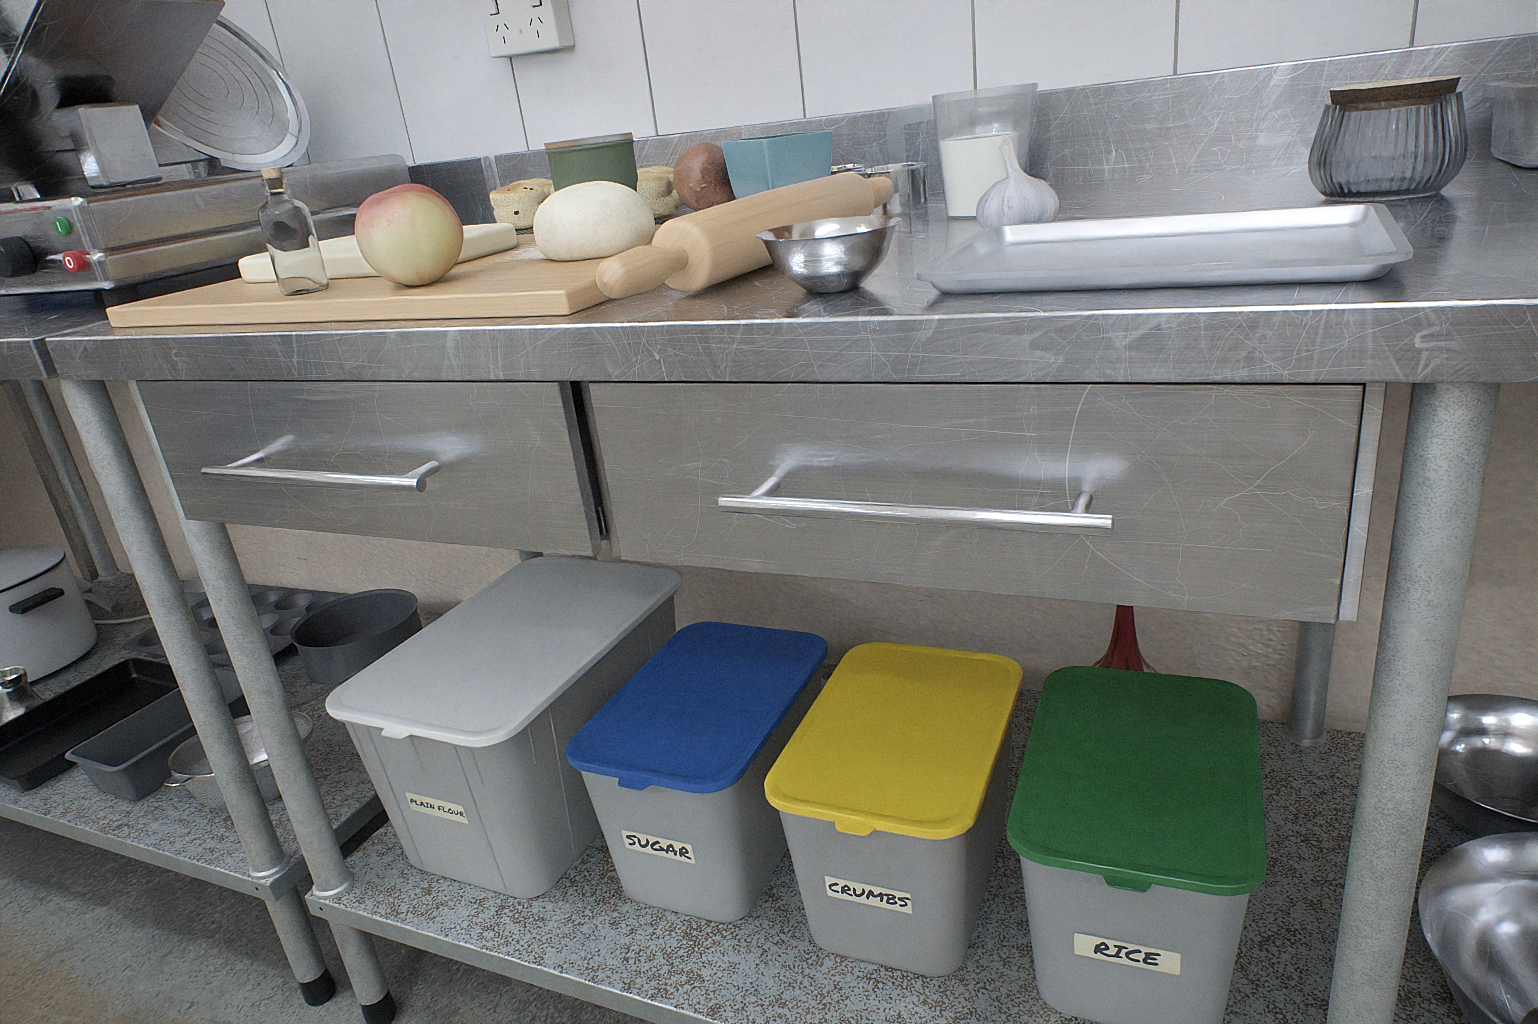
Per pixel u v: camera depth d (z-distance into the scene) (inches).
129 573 87.86
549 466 29.07
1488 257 20.91
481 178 57.26
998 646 56.91
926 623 58.27
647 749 40.50
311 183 49.70
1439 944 33.51
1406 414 43.87
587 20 51.86
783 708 41.98
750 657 46.34
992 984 37.54
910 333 22.42
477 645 47.20
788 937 40.81
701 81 50.65
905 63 46.34
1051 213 30.81
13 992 54.79
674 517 27.93
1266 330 19.44
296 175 48.93
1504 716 44.25
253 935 56.74
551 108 54.71
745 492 26.62
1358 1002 26.18
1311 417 20.24
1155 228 27.81
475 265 34.88
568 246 32.13
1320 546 21.16
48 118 42.40
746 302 26.06
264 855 47.67
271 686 42.32
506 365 27.53
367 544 75.88
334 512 33.80
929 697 41.62
